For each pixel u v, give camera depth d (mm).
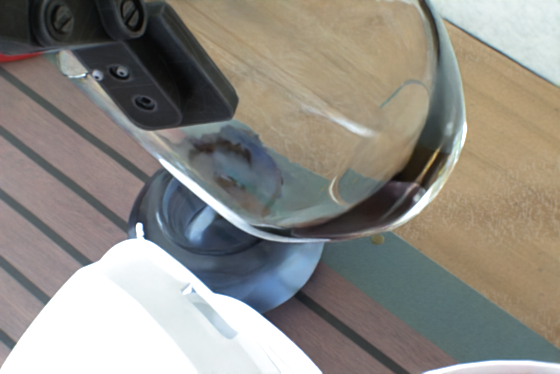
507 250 855
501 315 825
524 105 919
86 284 696
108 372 680
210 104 394
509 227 864
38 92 957
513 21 922
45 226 891
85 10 359
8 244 885
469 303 832
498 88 929
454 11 961
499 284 841
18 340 844
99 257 873
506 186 882
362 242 864
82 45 363
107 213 893
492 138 905
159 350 667
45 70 968
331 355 818
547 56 919
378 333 824
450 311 830
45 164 920
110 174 911
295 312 837
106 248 877
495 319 824
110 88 387
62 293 702
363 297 839
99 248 877
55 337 700
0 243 886
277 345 778
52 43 348
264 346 781
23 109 950
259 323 786
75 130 935
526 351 810
